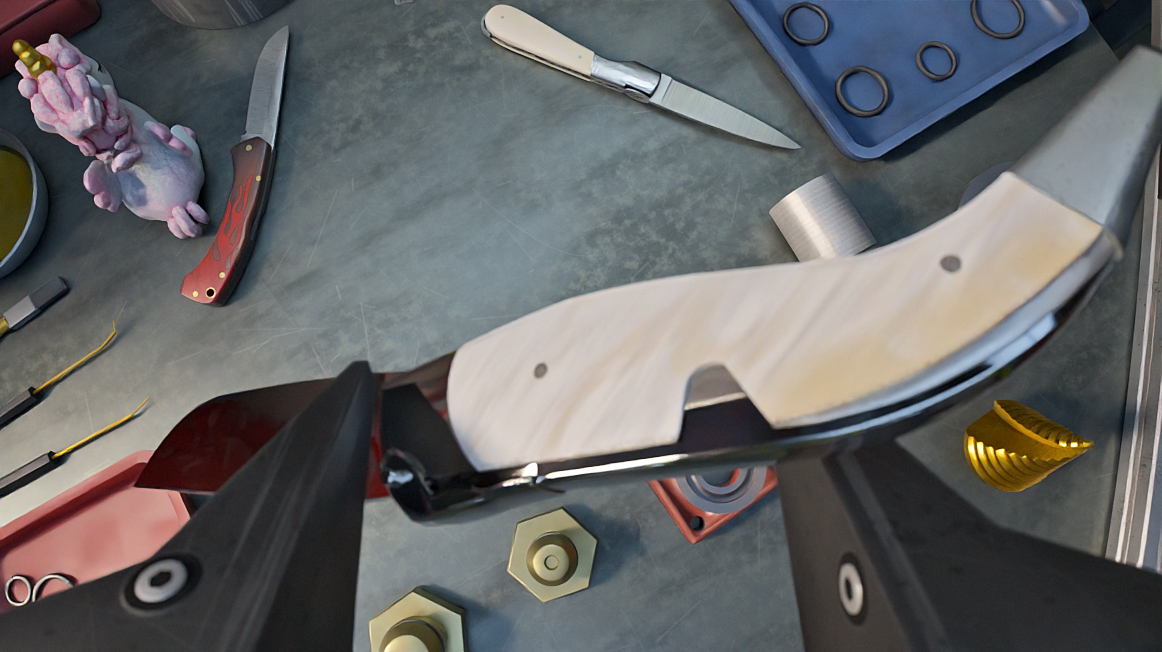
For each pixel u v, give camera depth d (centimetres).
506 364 10.5
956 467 40.9
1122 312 42.3
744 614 39.7
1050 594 6.9
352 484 10.3
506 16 43.9
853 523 8.0
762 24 43.2
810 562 9.4
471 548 40.4
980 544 7.6
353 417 10.5
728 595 39.9
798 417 8.0
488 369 10.6
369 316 42.5
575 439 9.5
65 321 42.5
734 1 43.9
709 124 43.5
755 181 43.7
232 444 14.6
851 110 43.7
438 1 45.7
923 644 6.6
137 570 7.6
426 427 11.0
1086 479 40.8
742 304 8.7
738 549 40.3
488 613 39.8
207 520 8.3
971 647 6.5
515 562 39.1
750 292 8.7
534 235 43.2
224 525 8.3
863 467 8.8
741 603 39.8
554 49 43.7
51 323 42.5
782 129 44.2
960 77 44.5
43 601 7.2
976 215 7.7
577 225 43.3
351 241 43.2
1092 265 7.1
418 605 38.7
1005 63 44.6
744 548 40.3
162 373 42.0
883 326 7.8
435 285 42.8
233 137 44.3
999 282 7.3
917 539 7.7
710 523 38.8
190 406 41.7
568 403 9.6
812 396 7.9
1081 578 7.1
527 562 37.3
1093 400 41.5
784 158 43.9
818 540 9.1
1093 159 7.3
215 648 6.8
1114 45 120.0
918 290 7.7
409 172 43.9
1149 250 42.0
